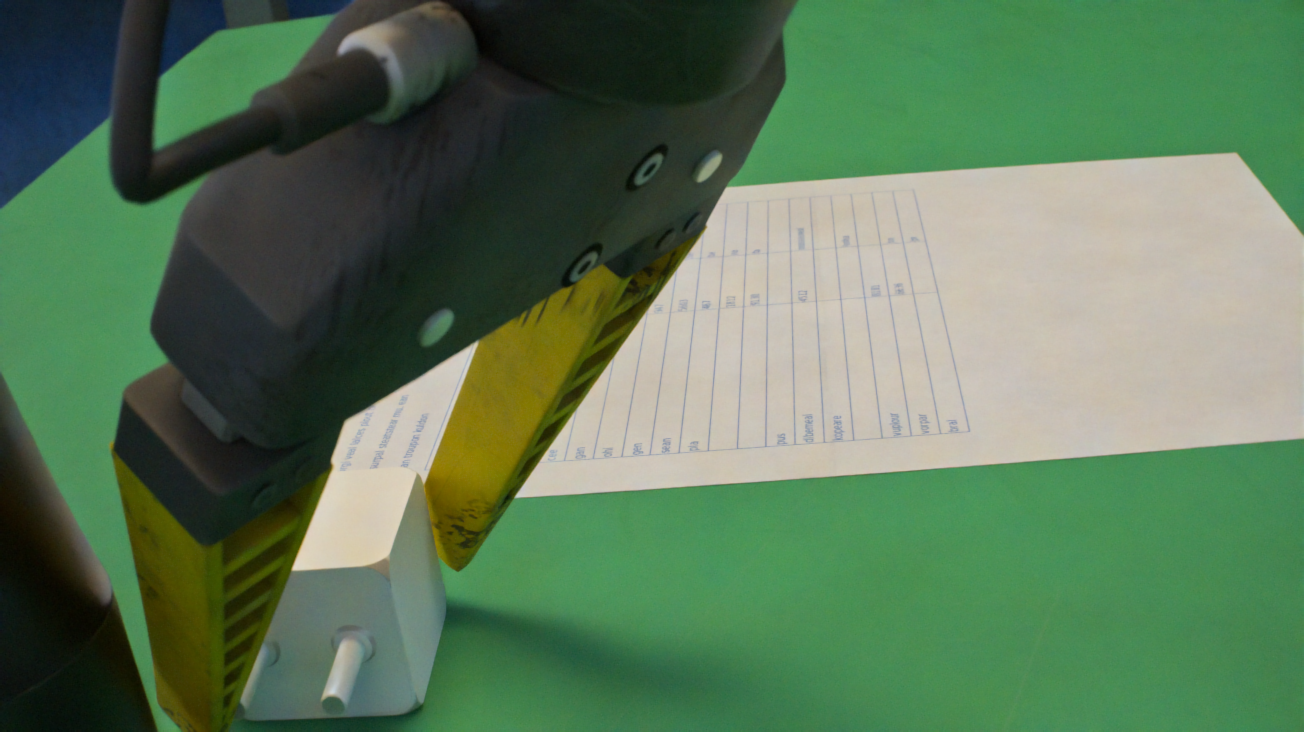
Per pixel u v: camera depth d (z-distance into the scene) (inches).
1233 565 12.96
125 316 20.83
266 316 7.59
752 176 23.01
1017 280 18.71
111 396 18.52
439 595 13.46
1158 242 19.32
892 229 20.57
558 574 14.05
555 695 12.46
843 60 28.22
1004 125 24.04
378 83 7.15
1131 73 26.00
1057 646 12.29
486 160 7.54
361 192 7.54
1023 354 16.94
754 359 17.52
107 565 14.93
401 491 12.81
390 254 7.55
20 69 76.67
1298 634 11.98
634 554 14.23
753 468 15.37
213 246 7.68
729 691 12.28
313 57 7.67
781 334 18.03
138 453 8.50
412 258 7.64
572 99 7.79
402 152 7.51
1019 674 12.04
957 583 13.26
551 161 8.03
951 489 14.64
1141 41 27.78
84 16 75.42
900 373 16.85
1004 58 27.44
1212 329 16.99
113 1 75.06
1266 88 24.71
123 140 6.27
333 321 7.59
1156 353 16.62
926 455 15.23
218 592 9.15
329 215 7.56
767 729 11.80
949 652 12.40
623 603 13.54
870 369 17.01
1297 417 15.04
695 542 14.30
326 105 6.94
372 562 11.87
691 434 16.12
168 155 6.38
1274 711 11.19
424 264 7.74
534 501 15.26
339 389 8.02
